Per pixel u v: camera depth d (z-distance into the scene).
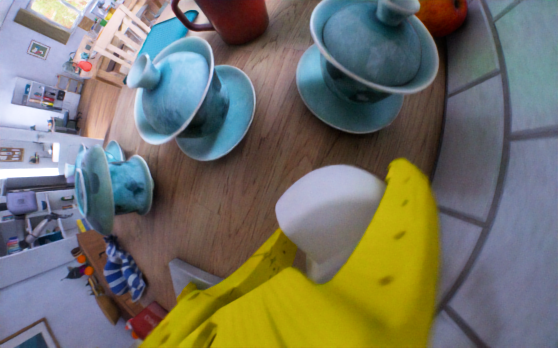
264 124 0.148
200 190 0.161
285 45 0.143
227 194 0.155
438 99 0.115
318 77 0.130
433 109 0.117
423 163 0.121
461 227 0.065
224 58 0.156
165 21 0.169
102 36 0.385
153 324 0.144
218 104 0.101
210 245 0.161
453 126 0.097
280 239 0.065
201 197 0.161
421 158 0.122
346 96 0.095
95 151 0.085
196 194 0.162
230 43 0.148
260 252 0.060
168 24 0.166
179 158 0.166
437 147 0.118
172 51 0.084
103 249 0.654
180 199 0.167
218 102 0.100
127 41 0.563
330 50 0.069
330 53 0.070
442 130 0.114
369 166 0.132
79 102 2.008
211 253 0.161
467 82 0.077
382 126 0.110
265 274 0.050
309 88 0.129
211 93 0.088
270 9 0.146
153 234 0.180
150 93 0.071
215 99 0.095
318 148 0.140
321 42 0.066
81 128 1.864
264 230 0.149
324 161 0.139
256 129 0.149
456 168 0.086
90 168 0.078
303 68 0.125
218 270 0.160
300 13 0.140
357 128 0.119
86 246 0.553
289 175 0.144
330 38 0.066
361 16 0.051
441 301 0.052
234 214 0.154
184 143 0.146
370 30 0.051
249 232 0.152
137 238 0.190
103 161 0.086
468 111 0.078
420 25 0.052
